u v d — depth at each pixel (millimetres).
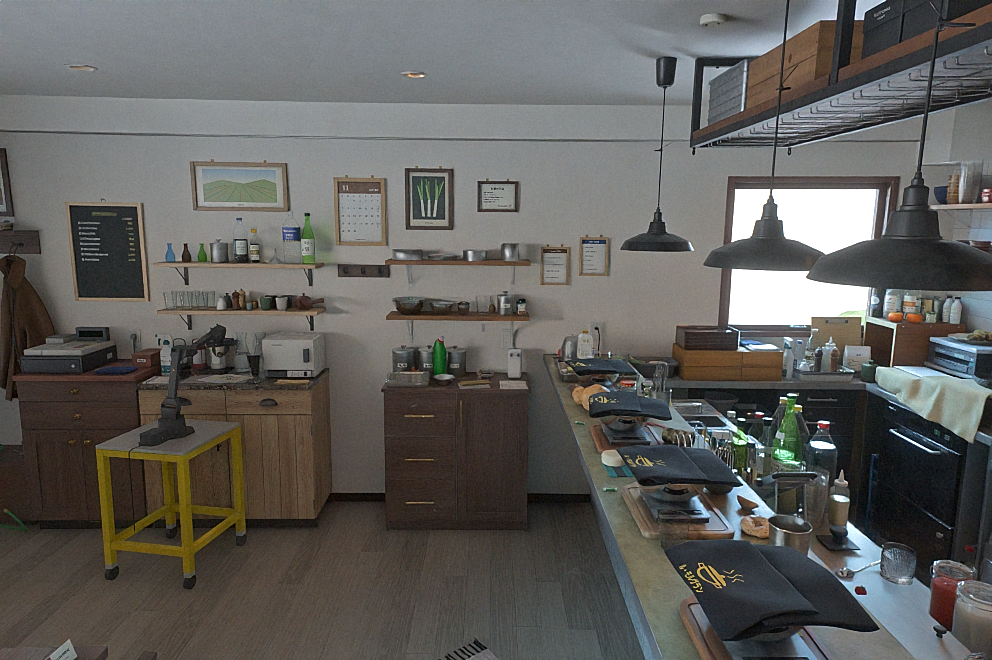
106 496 3326
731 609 1222
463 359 4048
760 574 1344
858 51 1797
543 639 2942
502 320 3925
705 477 1831
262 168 3981
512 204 4024
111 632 2992
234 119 3826
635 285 4118
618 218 4050
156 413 3789
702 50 2591
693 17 2172
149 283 4097
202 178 3988
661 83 2723
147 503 3876
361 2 2045
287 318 4138
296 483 3863
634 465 1908
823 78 1692
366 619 3077
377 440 4272
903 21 1452
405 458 3843
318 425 3952
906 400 3528
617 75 3037
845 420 3981
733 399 4069
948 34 1243
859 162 4006
